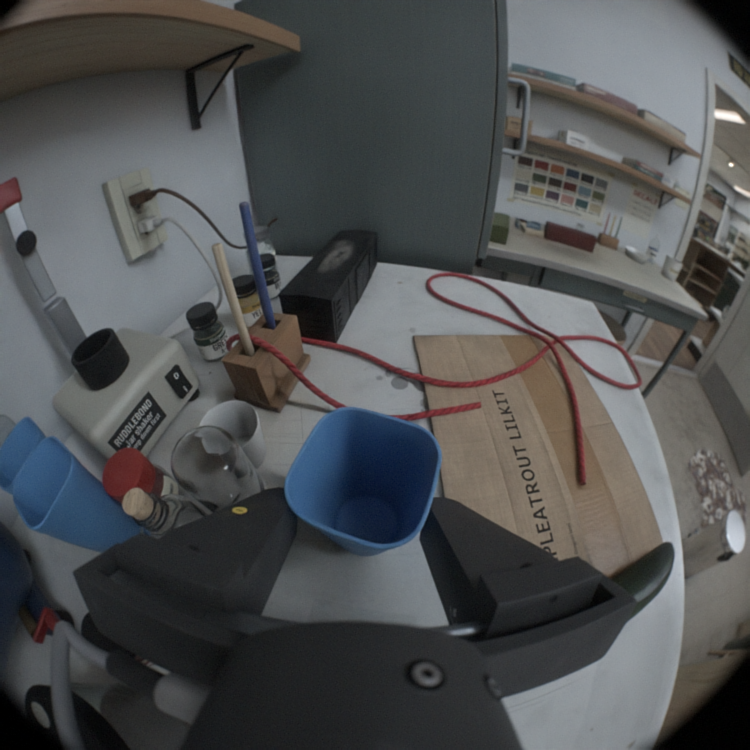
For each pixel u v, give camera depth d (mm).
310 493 142
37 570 106
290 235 555
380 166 417
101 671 64
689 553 471
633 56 384
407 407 269
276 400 267
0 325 140
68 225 199
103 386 189
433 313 383
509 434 233
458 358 309
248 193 510
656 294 722
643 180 798
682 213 782
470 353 315
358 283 385
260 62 314
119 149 224
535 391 268
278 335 260
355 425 154
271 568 83
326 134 398
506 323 358
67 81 101
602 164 888
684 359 1466
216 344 310
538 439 226
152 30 103
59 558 127
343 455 167
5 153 81
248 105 378
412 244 498
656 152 677
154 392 218
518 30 593
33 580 86
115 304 297
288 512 110
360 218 492
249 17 164
